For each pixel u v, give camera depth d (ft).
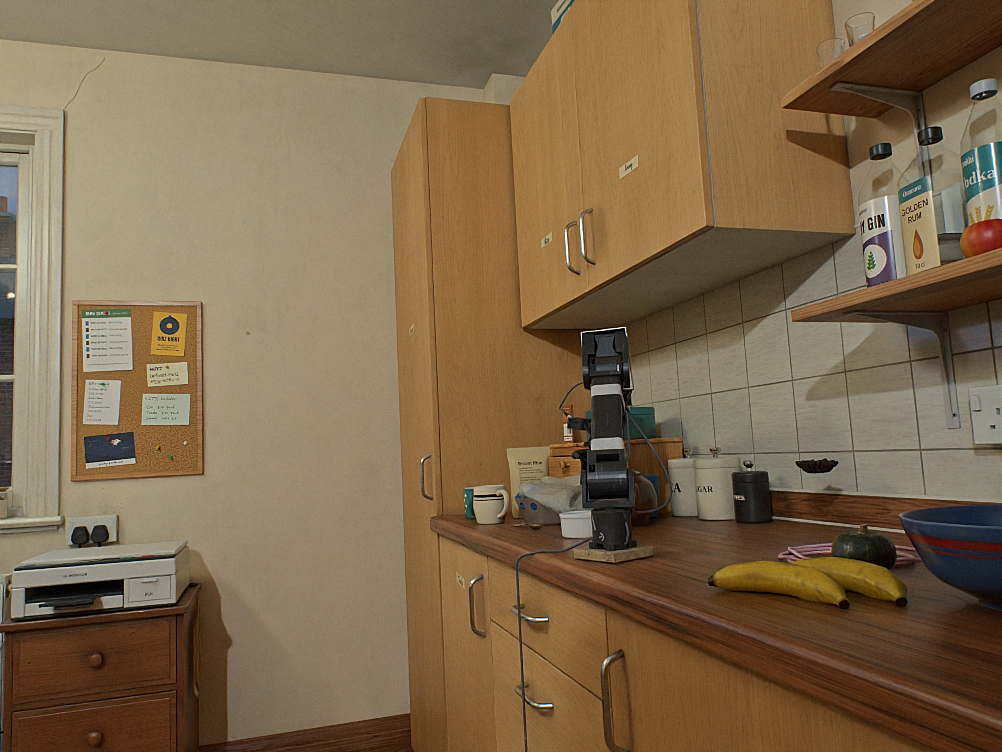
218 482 8.250
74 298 8.034
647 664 2.951
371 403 8.860
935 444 3.918
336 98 9.169
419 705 7.862
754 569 2.703
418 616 7.827
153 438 8.071
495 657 5.042
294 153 8.934
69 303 8.013
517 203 7.286
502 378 7.183
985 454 3.643
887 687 1.701
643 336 7.005
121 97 8.419
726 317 5.712
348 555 8.576
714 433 5.896
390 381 8.959
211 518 8.186
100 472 7.879
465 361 7.091
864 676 1.769
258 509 8.342
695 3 4.282
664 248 4.565
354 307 8.933
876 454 4.305
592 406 4.159
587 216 5.670
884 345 4.235
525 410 7.215
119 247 8.228
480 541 5.110
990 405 3.499
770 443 5.229
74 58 8.318
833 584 2.458
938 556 2.278
